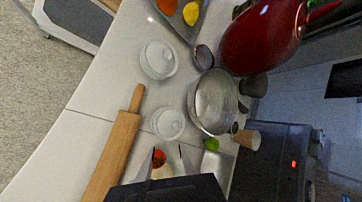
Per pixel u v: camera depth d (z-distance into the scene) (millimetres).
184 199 88
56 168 248
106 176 245
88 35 724
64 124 249
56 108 837
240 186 1758
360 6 2297
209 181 123
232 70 457
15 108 758
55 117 838
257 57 372
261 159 1659
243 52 385
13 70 751
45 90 809
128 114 263
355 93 1803
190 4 377
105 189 246
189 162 174
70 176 260
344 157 1592
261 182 1597
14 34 753
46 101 813
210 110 492
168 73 312
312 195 1486
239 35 380
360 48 1808
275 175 1503
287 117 2094
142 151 344
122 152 259
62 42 843
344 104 1748
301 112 1995
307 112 1947
